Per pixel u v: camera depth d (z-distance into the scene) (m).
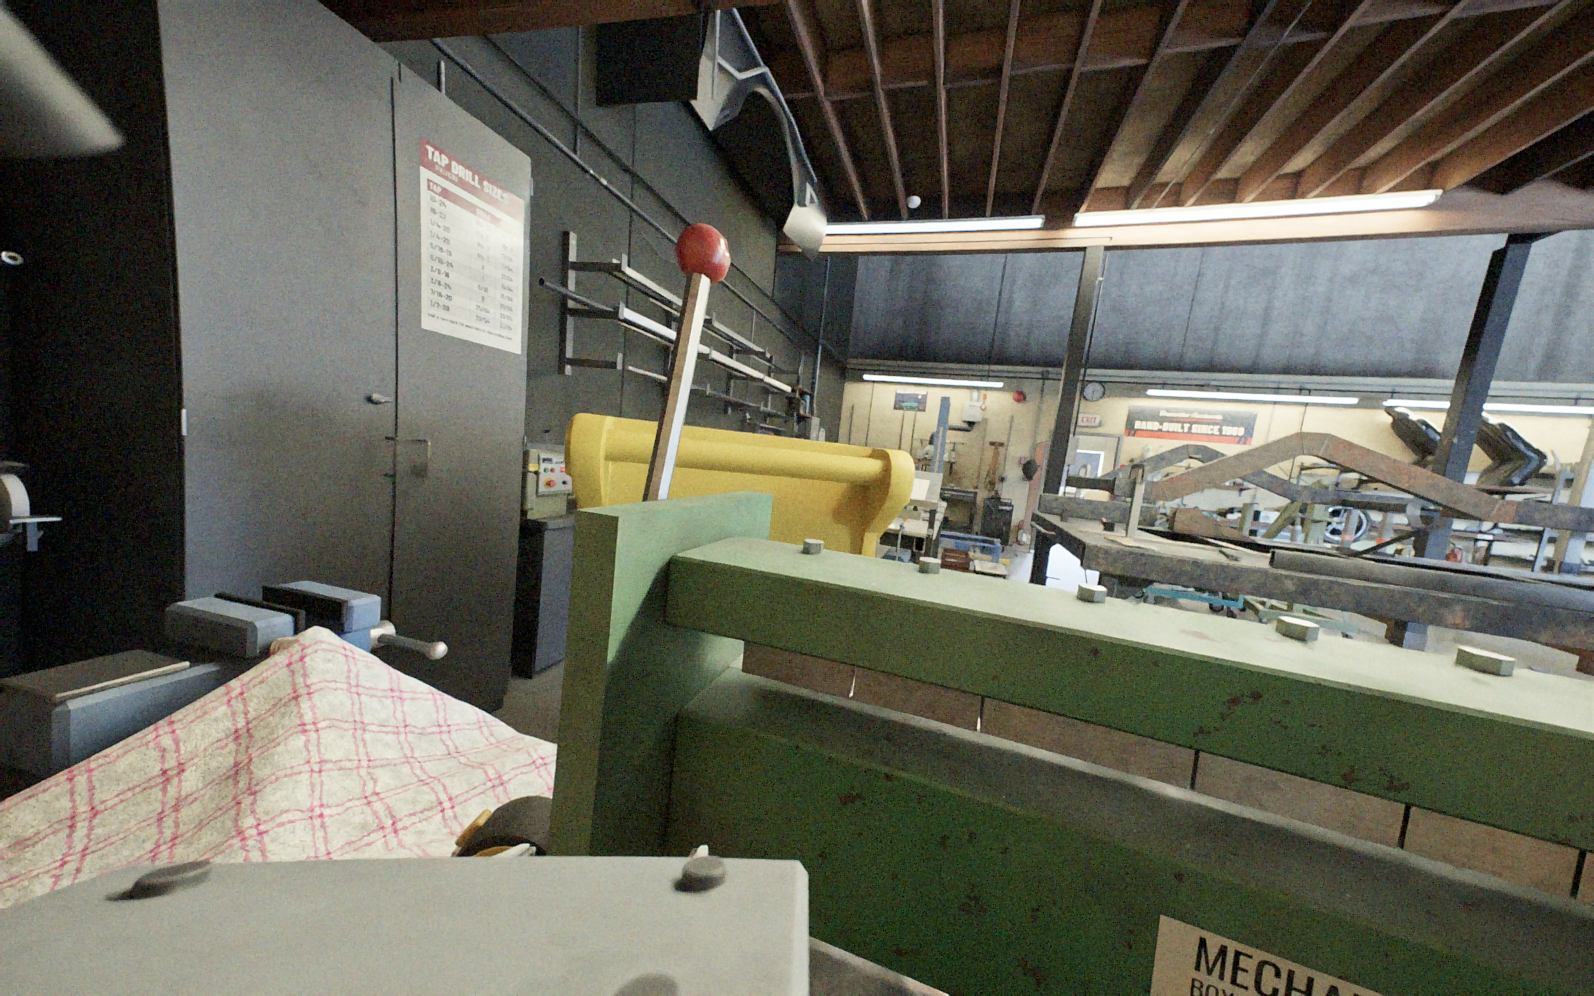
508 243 1.958
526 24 1.665
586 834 0.249
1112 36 3.110
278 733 0.453
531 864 0.074
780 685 0.359
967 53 3.327
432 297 1.724
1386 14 2.753
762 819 0.301
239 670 0.545
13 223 1.356
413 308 1.675
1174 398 8.281
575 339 3.090
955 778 0.278
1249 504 5.609
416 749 0.524
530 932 0.058
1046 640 0.222
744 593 0.262
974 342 12.331
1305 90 3.602
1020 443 8.949
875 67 3.279
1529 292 9.674
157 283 1.240
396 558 1.717
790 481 1.330
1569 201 4.067
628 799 0.276
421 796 0.469
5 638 1.453
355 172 1.503
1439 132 3.717
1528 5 2.679
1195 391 7.729
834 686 0.310
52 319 1.348
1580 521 2.250
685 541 0.294
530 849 0.128
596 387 3.305
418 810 0.458
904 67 3.390
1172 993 0.246
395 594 1.731
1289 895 0.233
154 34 1.182
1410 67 3.393
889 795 0.278
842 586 0.248
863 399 9.678
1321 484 5.049
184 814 0.408
